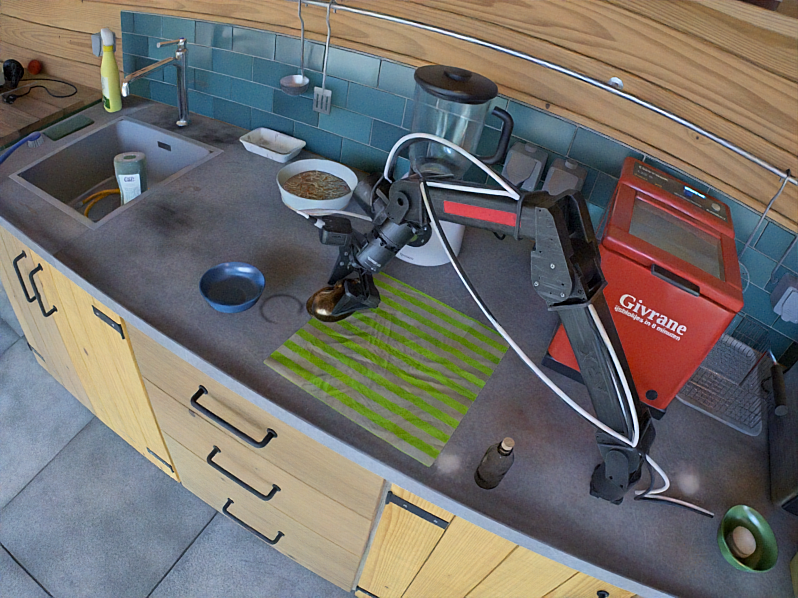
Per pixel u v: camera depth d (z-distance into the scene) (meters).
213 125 1.369
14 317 1.871
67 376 1.448
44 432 1.536
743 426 0.833
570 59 0.891
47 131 1.255
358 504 0.881
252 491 0.997
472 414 0.788
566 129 0.970
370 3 1.004
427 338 0.890
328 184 1.122
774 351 0.982
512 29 0.922
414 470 0.703
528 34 0.902
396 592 1.097
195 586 1.296
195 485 1.335
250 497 1.147
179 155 1.325
